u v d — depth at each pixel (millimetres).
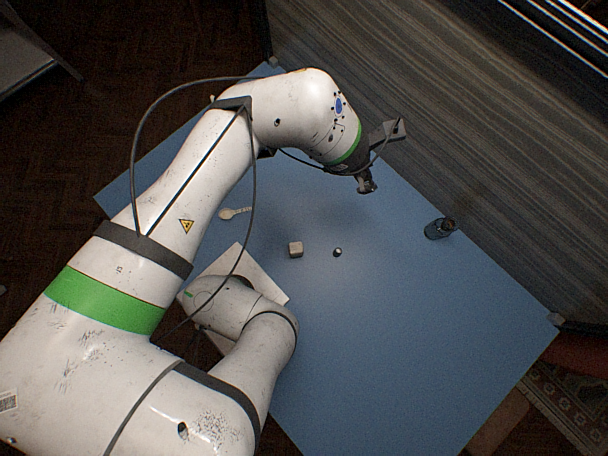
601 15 2026
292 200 966
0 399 233
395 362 851
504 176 643
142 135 1868
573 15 367
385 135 466
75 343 259
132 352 279
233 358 382
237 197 971
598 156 468
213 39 2027
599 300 690
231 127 390
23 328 258
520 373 840
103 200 975
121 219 315
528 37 426
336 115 366
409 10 537
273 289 888
